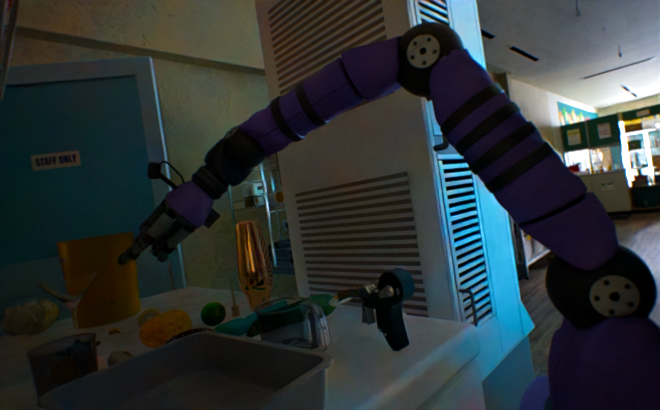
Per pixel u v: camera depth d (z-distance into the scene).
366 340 0.647
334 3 1.097
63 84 1.729
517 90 6.937
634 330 0.416
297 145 1.288
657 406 0.404
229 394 0.517
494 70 6.104
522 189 0.457
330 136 1.170
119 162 1.761
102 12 2.046
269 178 2.848
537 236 0.462
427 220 0.956
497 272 1.135
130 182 1.767
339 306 0.884
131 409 0.516
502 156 0.461
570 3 3.811
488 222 1.127
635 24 4.688
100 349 0.827
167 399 0.530
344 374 0.532
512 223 4.006
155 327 0.748
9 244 1.675
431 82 0.488
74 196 1.725
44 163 1.706
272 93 1.356
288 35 1.257
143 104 1.775
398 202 1.011
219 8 2.561
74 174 1.727
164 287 1.782
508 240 1.223
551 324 2.728
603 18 4.338
